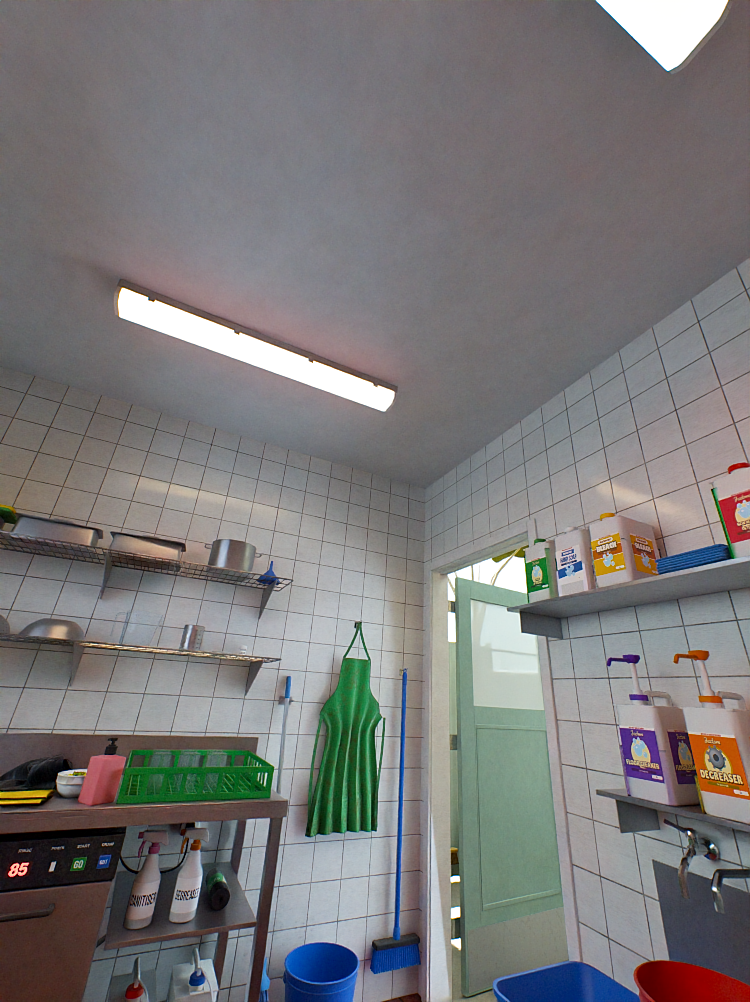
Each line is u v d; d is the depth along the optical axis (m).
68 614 1.969
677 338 1.649
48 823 1.254
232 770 1.557
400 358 2.000
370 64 1.086
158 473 2.372
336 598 2.580
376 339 1.903
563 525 1.931
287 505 2.652
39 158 1.325
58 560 2.025
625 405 1.788
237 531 2.455
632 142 1.203
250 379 2.194
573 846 1.541
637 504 1.632
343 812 2.127
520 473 2.279
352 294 1.699
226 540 2.153
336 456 2.845
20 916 1.155
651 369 1.718
